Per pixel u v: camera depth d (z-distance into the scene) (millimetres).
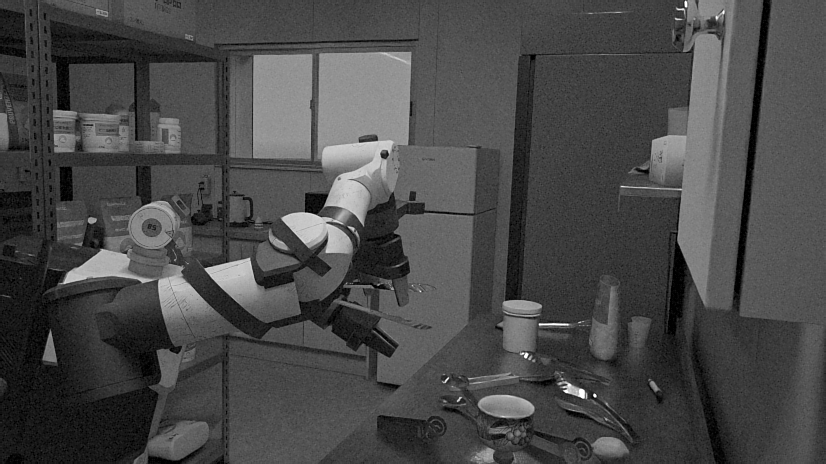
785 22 382
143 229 960
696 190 549
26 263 891
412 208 1162
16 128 2161
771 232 397
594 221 2524
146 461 2573
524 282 2644
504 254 4297
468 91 4260
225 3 4807
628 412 1513
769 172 394
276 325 864
